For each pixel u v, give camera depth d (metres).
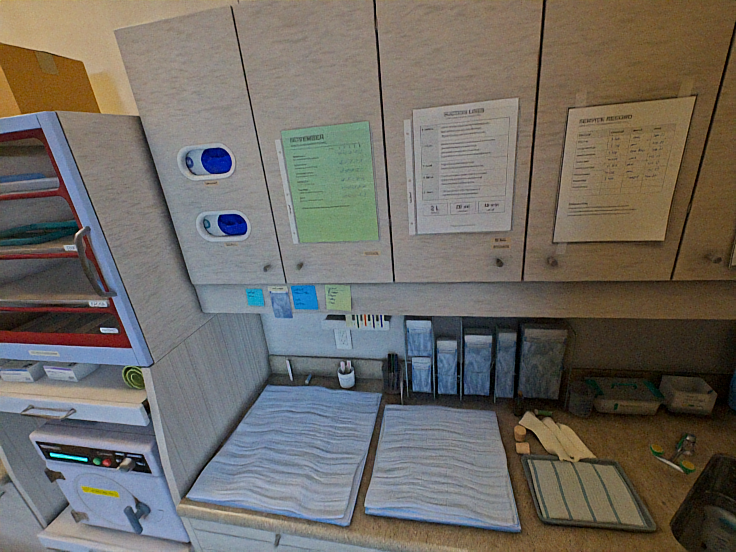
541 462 1.008
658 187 0.708
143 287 0.898
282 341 1.499
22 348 0.989
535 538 0.833
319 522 0.917
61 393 1.009
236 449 1.154
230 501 0.985
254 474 1.054
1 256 0.867
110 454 1.011
